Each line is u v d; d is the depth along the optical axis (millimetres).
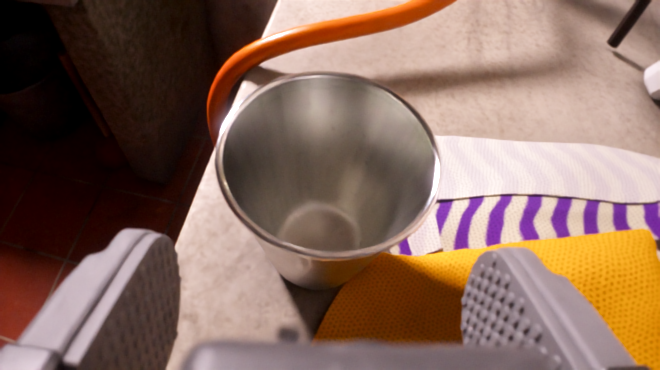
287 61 273
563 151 210
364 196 191
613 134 259
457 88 270
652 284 132
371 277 192
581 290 140
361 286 191
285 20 295
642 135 261
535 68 286
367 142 172
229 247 204
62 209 1181
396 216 160
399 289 185
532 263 93
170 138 1195
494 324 98
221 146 134
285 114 163
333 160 188
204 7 1224
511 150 217
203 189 220
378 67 275
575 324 74
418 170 149
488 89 271
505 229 182
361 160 181
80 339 66
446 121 254
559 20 321
